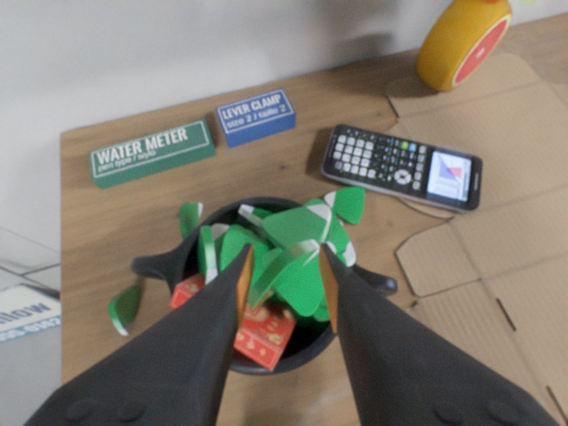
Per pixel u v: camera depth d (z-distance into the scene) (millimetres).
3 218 573
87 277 344
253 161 401
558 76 447
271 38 404
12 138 426
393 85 443
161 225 367
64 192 389
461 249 344
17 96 376
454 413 52
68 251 357
